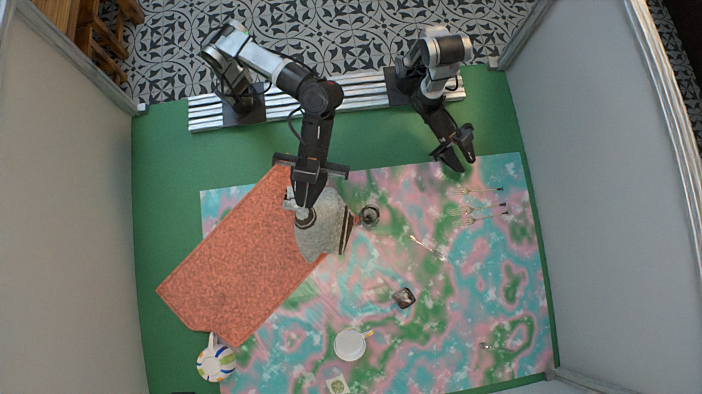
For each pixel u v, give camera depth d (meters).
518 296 1.202
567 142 1.027
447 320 1.188
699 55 2.051
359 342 1.170
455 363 1.165
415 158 1.278
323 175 0.846
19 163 0.713
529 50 1.145
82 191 0.959
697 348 0.601
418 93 1.077
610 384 0.876
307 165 0.785
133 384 1.052
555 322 1.186
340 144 1.284
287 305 1.192
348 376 1.156
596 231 0.938
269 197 1.246
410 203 1.252
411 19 2.167
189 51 2.120
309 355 1.166
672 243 0.668
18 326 0.645
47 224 0.795
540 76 1.111
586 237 0.986
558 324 1.167
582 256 1.013
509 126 1.303
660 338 0.707
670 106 0.600
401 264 1.218
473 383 1.153
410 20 2.165
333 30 2.147
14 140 0.700
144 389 1.110
